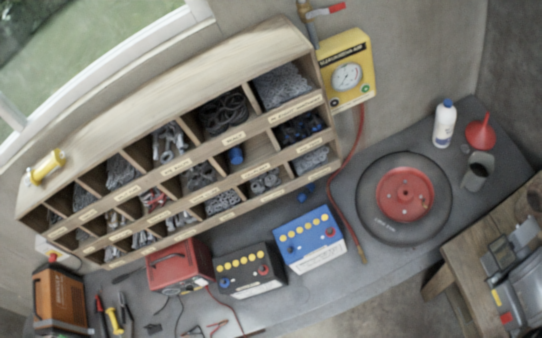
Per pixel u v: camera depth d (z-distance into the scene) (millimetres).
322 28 804
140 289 1273
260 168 850
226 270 1009
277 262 1082
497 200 967
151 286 1075
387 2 781
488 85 1121
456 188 1064
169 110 650
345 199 1211
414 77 1061
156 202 911
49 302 1061
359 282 1019
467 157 1109
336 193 1238
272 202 1310
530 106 872
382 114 1170
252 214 1310
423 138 1230
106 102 761
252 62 645
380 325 1517
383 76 1013
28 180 734
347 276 1046
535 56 723
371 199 1082
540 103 800
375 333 1501
